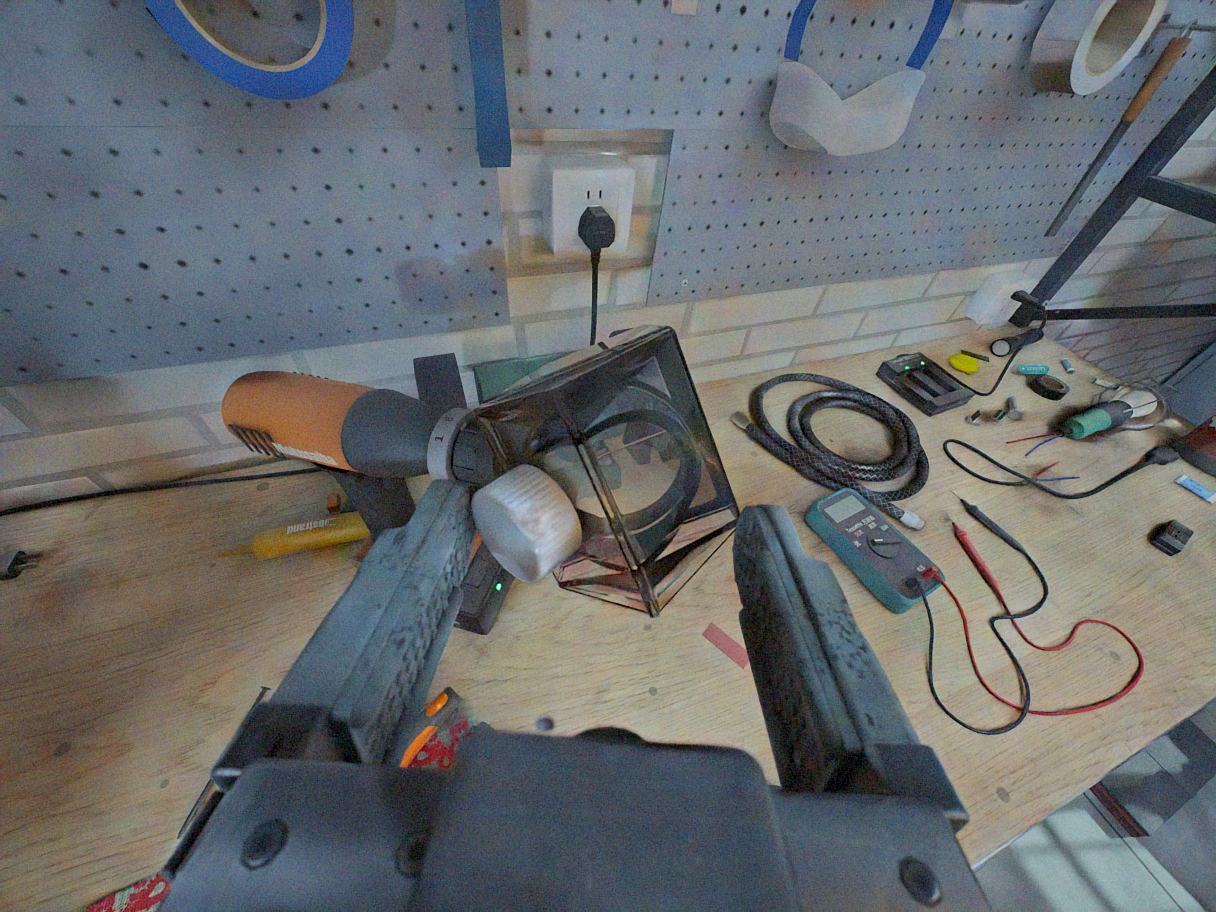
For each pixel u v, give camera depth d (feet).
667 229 1.772
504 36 1.208
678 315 2.205
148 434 1.692
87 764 1.197
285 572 1.591
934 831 0.199
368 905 0.166
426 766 1.255
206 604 1.496
